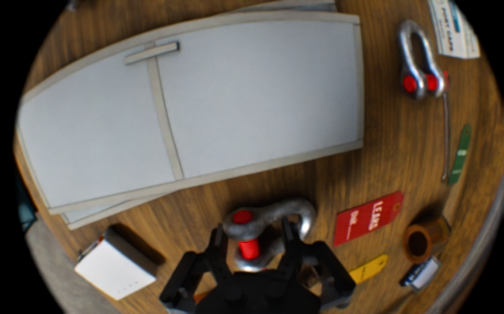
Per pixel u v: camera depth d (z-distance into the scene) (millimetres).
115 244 185
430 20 187
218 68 147
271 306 119
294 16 141
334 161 228
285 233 191
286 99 168
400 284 424
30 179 147
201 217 216
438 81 184
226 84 153
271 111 169
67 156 137
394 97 217
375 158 242
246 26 138
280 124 176
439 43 199
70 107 124
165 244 220
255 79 156
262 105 166
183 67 140
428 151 268
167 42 129
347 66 168
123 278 197
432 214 346
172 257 229
